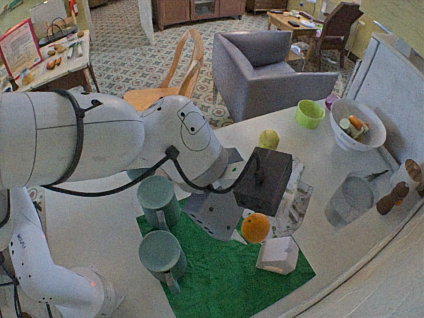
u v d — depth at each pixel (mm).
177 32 3182
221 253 573
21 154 129
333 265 548
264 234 373
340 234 599
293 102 1464
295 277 534
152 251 453
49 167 150
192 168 263
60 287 303
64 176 162
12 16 1985
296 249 499
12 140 122
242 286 524
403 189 526
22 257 272
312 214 637
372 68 765
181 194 668
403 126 714
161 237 471
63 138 151
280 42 1722
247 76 1274
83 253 553
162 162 237
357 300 271
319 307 393
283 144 784
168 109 239
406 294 154
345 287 418
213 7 3341
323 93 1468
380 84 758
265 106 1430
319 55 2533
